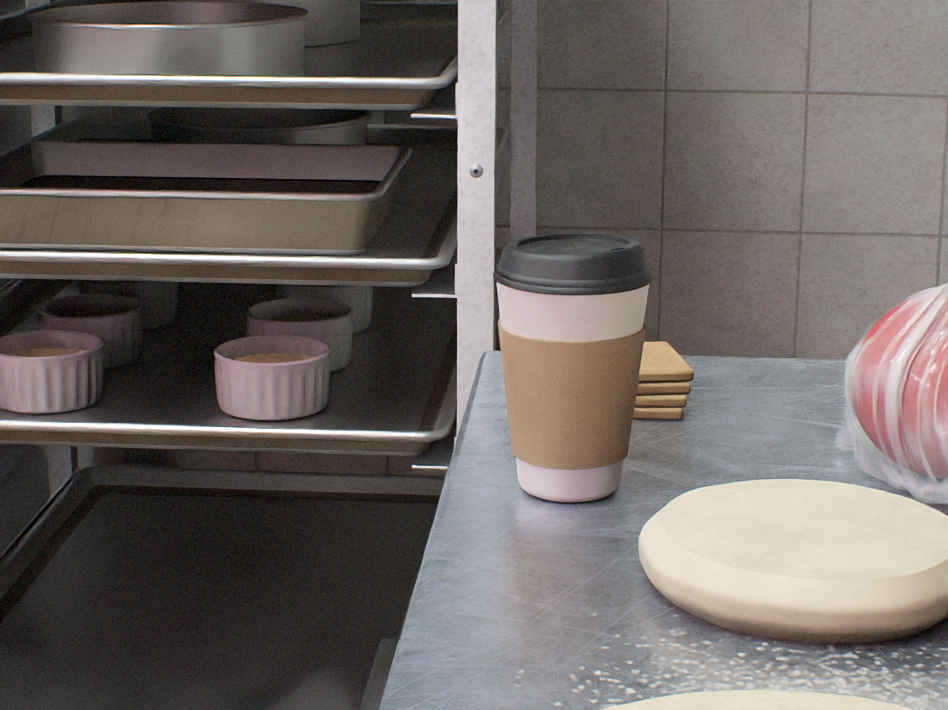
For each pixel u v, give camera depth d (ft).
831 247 6.951
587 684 2.112
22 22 5.942
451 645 2.213
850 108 6.823
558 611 2.313
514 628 2.262
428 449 4.666
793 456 2.902
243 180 5.442
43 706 5.144
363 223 4.748
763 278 6.999
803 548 2.299
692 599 2.261
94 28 4.534
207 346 5.564
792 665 2.162
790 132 6.860
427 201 5.529
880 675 2.136
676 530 2.360
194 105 4.432
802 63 6.797
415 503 6.750
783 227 6.947
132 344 5.356
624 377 2.642
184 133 5.827
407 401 5.029
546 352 2.605
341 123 5.879
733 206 6.942
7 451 5.978
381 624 5.704
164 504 6.723
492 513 2.650
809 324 7.028
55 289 6.255
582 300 2.575
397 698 2.075
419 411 4.942
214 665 5.411
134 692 5.234
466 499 2.705
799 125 6.852
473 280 4.416
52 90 4.426
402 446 4.577
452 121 6.944
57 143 5.498
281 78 4.338
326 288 5.623
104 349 5.297
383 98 4.376
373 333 5.721
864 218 6.916
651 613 2.308
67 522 6.509
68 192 4.743
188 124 6.310
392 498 6.787
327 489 6.817
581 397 2.621
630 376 2.654
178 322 5.839
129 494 6.823
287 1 5.570
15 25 5.870
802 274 6.984
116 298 5.516
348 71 5.062
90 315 5.483
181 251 4.812
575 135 6.923
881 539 2.330
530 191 6.464
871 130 6.836
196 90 4.398
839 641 2.217
